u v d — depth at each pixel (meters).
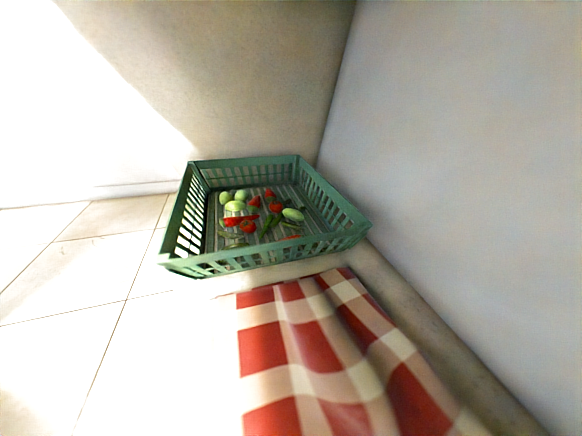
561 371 0.190
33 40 0.338
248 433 0.194
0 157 0.503
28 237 0.541
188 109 0.399
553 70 0.148
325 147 0.559
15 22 0.316
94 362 0.314
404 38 0.251
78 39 0.276
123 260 0.487
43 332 0.348
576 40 0.135
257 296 0.316
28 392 0.283
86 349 0.329
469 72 0.197
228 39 0.314
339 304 0.286
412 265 0.348
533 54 0.155
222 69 0.350
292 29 0.322
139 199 0.725
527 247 0.190
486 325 0.249
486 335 0.253
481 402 0.233
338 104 0.437
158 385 0.235
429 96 0.241
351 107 0.395
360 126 0.384
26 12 0.310
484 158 0.204
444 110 0.229
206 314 0.295
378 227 0.416
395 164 0.323
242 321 0.283
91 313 0.378
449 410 0.185
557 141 0.155
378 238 0.427
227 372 0.234
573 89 0.141
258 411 0.207
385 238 0.403
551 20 0.143
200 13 0.281
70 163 0.565
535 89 0.158
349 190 0.493
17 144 0.484
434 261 0.300
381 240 0.419
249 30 0.310
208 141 0.480
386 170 0.347
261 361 0.244
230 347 0.255
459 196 0.238
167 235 0.272
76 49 0.360
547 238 0.175
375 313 0.268
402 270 0.379
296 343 0.243
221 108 0.413
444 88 0.222
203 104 0.397
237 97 0.400
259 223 0.498
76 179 0.620
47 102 0.422
